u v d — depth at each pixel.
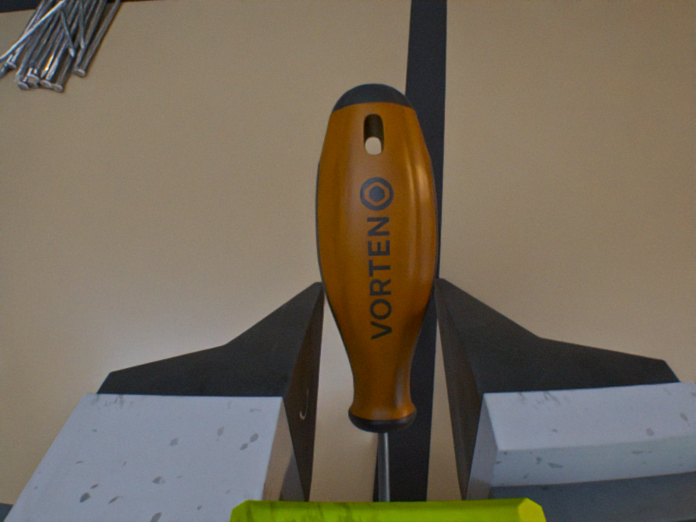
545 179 0.251
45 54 0.290
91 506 0.059
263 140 0.269
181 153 0.269
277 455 0.070
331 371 0.223
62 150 0.276
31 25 0.303
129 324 0.235
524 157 0.257
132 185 0.264
